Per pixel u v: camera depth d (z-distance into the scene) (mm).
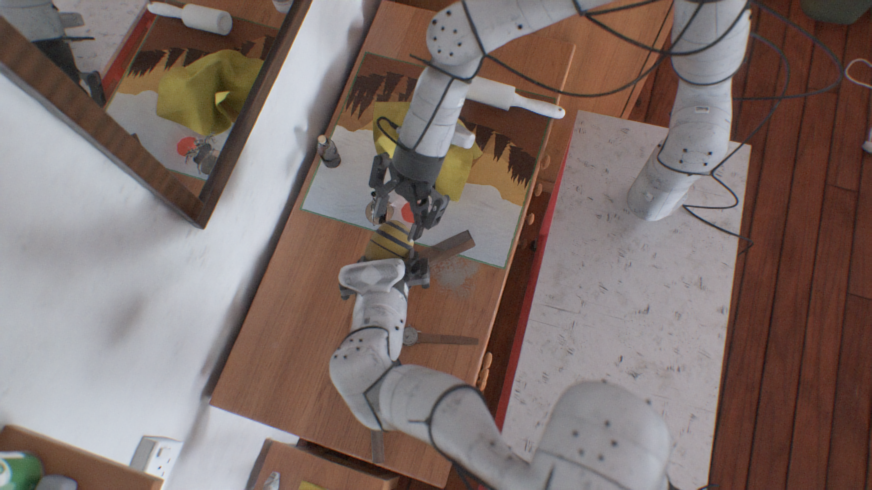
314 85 1266
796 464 1929
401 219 1257
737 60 787
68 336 766
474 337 1167
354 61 1449
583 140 1303
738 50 768
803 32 722
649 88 2413
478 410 550
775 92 2376
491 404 2038
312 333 1188
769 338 2062
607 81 1573
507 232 1235
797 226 2188
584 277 1202
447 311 1188
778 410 1984
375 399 669
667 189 1090
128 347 894
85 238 745
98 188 743
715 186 1251
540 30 1473
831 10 2404
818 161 2268
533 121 1317
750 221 2205
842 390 1995
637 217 1238
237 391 1158
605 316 1173
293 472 1557
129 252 834
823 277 2122
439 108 803
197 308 1056
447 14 720
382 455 1070
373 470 1944
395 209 1264
